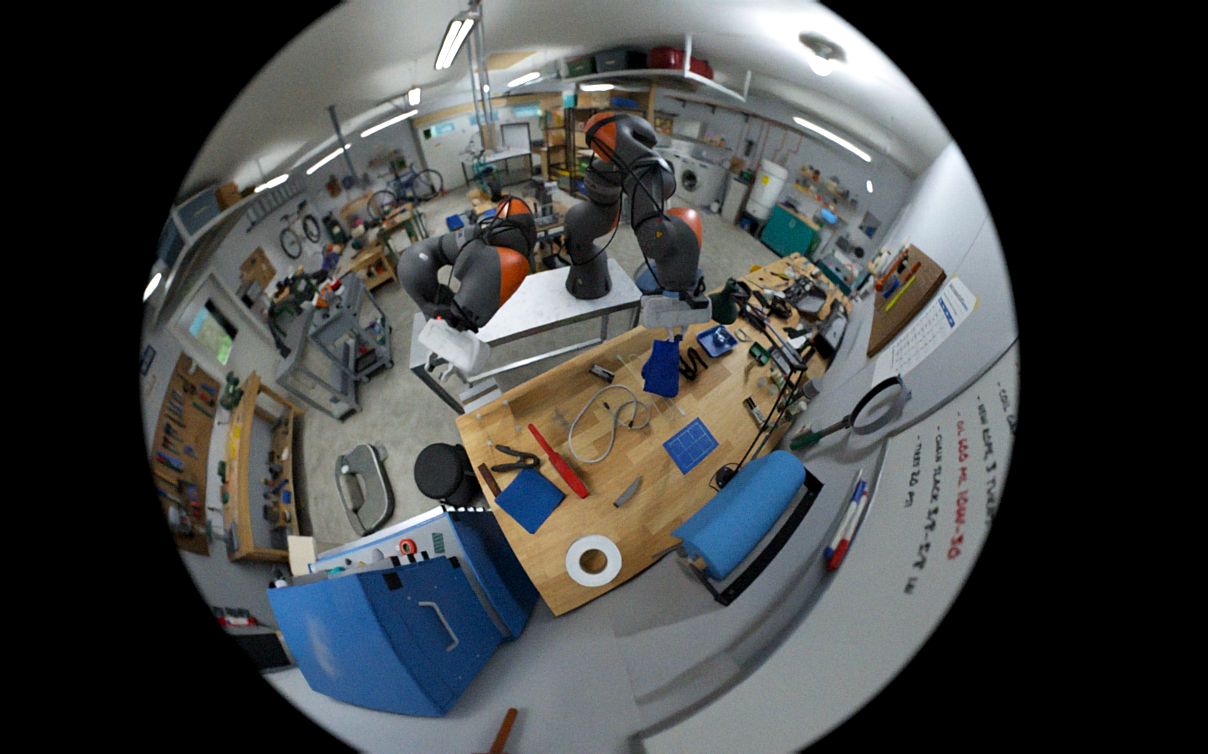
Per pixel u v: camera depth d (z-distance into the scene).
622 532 0.634
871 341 0.495
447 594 0.381
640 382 0.898
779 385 0.846
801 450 0.546
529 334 1.092
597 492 0.701
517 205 0.672
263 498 0.821
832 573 0.120
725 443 0.765
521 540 0.620
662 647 0.214
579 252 0.955
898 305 0.366
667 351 0.628
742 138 2.594
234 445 0.564
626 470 0.735
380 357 1.856
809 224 2.289
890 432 0.192
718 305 0.779
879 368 0.375
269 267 1.526
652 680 0.144
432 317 0.404
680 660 0.164
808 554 0.198
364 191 3.570
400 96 1.492
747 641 0.110
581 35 0.872
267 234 1.352
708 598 0.284
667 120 3.545
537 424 0.818
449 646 0.236
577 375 0.916
